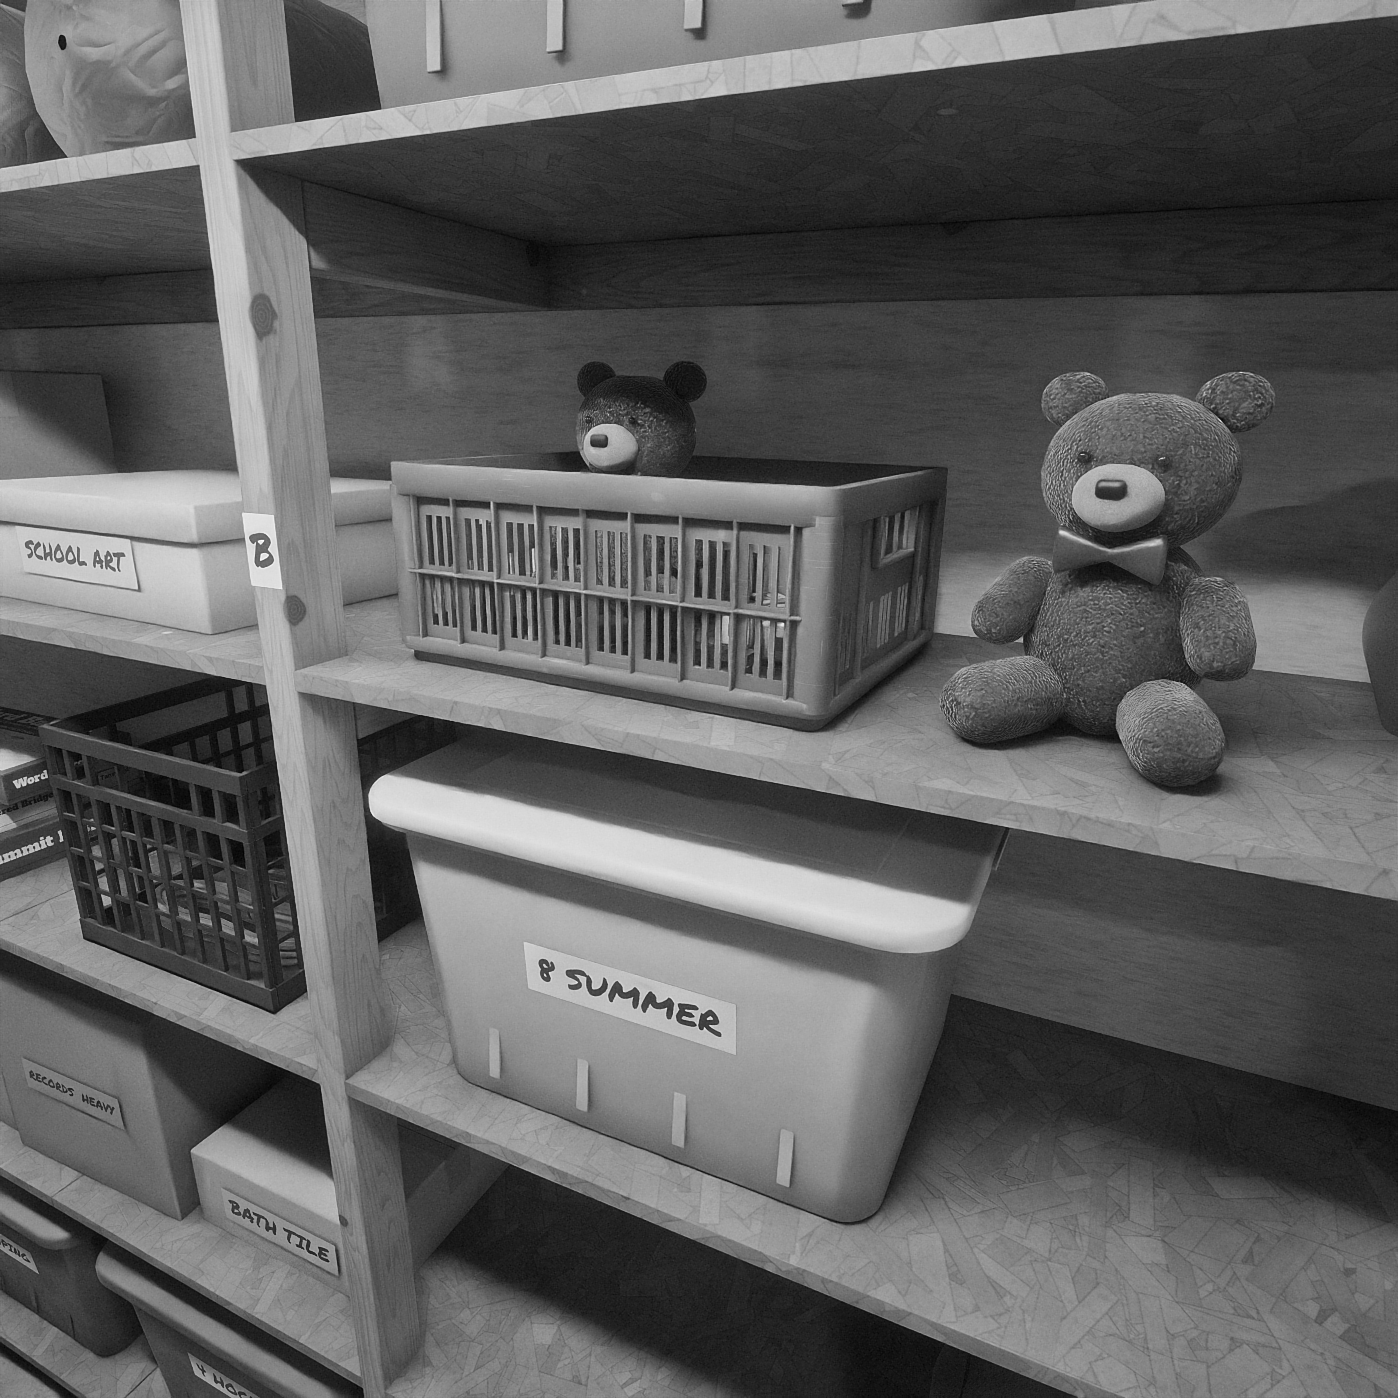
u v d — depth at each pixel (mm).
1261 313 772
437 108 585
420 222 835
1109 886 959
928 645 909
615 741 661
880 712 705
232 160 664
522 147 620
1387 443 760
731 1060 748
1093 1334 674
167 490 975
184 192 769
